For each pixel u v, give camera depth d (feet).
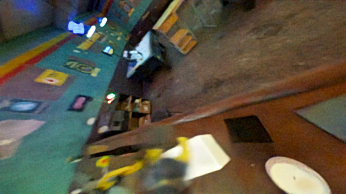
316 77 0.714
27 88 4.885
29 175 3.624
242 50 4.879
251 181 0.763
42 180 3.745
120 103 8.070
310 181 0.548
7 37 5.349
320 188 0.519
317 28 3.343
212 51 6.254
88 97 6.557
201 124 1.234
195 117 1.283
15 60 5.175
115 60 10.853
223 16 6.962
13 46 5.451
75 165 4.525
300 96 0.775
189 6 12.194
